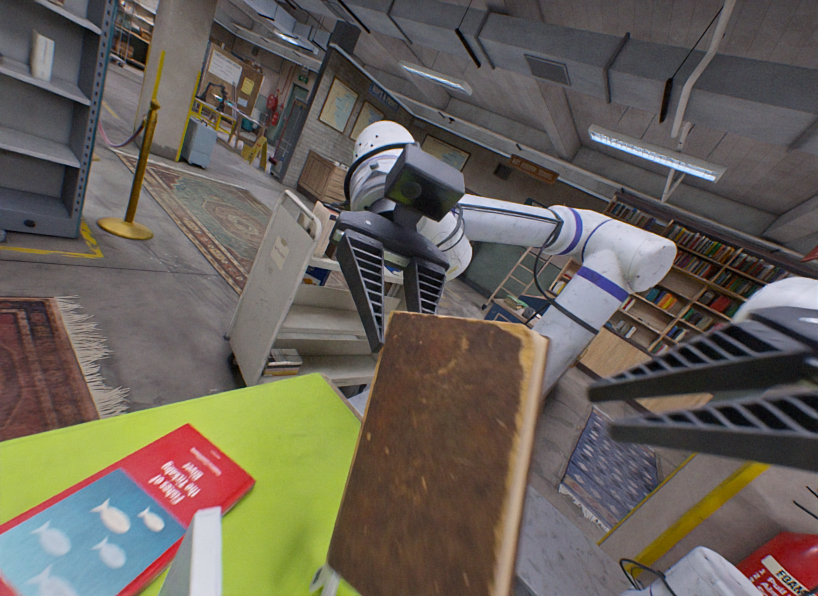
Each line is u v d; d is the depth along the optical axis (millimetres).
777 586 1002
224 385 1718
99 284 1900
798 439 155
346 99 6621
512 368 187
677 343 5015
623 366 5299
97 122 1902
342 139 7081
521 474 187
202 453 521
